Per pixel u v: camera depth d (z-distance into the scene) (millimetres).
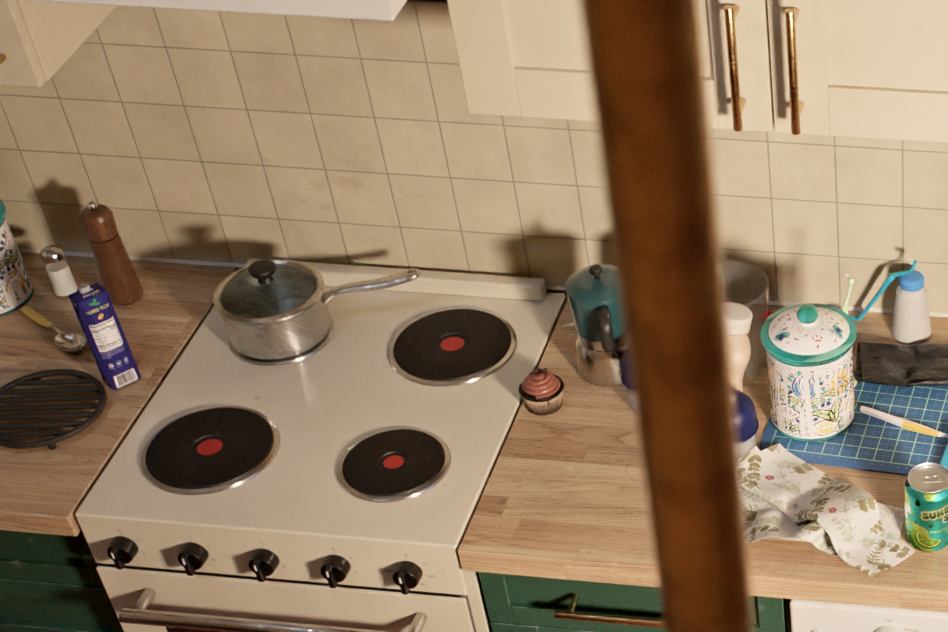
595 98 346
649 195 355
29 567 2706
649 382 389
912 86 2262
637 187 354
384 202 2868
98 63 2757
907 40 2220
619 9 328
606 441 2666
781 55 2247
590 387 2758
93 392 2760
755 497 2572
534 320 2879
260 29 2679
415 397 2741
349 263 2962
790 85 2225
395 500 2571
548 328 2863
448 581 2556
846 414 2656
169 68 2747
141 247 2995
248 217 2924
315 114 2770
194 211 2929
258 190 2884
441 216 2873
